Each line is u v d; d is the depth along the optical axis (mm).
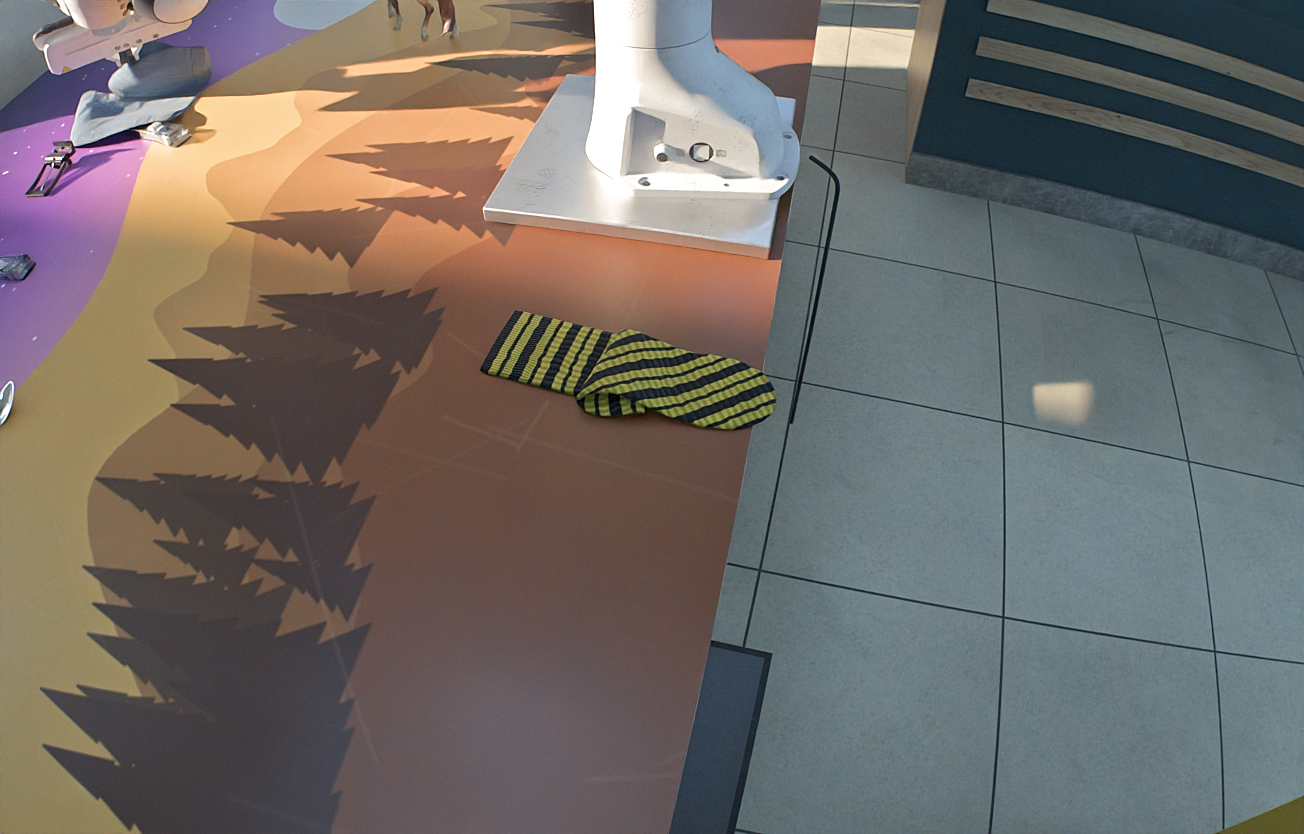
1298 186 1698
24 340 690
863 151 2205
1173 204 1889
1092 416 1590
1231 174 1757
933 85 1872
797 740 1194
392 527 557
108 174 875
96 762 436
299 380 646
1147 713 1177
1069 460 1519
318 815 427
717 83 717
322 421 619
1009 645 1278
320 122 913
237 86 995
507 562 540
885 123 2307
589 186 778
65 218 821
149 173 867
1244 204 1804
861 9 2858
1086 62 1681
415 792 439
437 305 699
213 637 499
